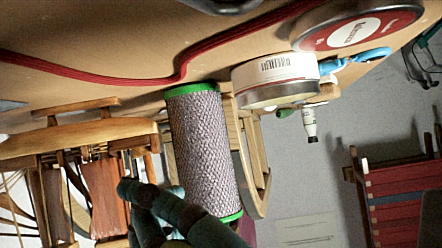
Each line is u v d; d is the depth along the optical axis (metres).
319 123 1.726
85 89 0.314
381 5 0.189
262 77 0.303
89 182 0.337
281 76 0.299
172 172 1.101
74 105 0.367
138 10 0.165
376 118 1.673
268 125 1.778
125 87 0.335
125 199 0.233
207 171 0.356
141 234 0.217
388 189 1.345
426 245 0.102
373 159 1.672
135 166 0.577
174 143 0.375
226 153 0.370
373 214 1.365
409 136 1.640
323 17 0.201
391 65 1.663
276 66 0.299
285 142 1.758
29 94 0.294
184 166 0.364
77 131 0.353
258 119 1.037
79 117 0.480
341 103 1.707
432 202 0.106
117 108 0.459
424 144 1.625
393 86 1.659
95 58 0.228
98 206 0.340
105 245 0.353
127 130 0.351
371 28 0.227
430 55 1.377
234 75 0.327
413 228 1.346
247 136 0.769
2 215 0.498
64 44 0.192
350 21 0.202
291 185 1.748
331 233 1.703
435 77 1.620
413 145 1.636
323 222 1.710
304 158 1.738
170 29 0.198
